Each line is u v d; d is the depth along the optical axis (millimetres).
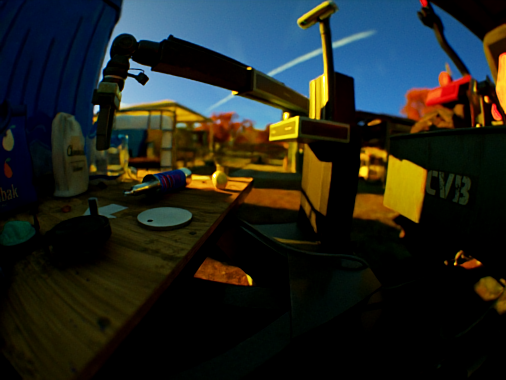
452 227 239
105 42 743
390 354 152
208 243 380
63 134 408
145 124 1869
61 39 421
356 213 2244
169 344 479
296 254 418
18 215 209
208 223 396
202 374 122
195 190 710
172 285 222
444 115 688
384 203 572
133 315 128
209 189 743
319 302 251
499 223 106
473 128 182
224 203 560
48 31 317
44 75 414
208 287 372
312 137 738
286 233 1062
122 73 336
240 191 738
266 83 673
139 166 1877
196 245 304
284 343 178
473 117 500
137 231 314
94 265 182
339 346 471
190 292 347
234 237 617
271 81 693
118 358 87
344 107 869
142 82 364
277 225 1184
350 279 304
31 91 368
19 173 229
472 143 192
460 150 231
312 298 263
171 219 373
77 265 167
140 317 137
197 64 465
